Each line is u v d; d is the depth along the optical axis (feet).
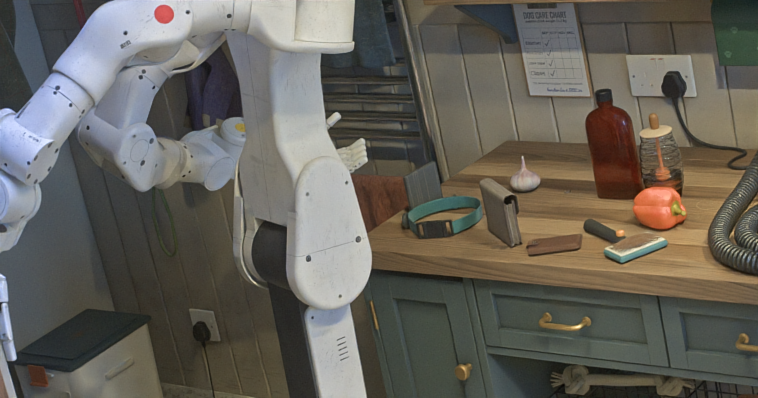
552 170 12.326
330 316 10.532
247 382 15.910
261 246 10.513
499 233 11.305
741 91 11.812
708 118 12.041
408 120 13.189
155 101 15.252
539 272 10.868
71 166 16.199
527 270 10.919
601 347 10.890
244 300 15.524
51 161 8.988
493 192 11.200
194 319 15.974
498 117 13.106
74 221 16.253
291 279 10.211
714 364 10.431
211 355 16.067
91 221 16.372
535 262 10.888
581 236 11.064
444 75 13.261
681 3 11.834
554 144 12.817
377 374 14.879
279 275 10.401
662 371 10.696
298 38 9.436
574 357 11.066
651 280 10.387
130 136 10.603
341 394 10.659
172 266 15.929
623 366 10.861
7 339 9.001
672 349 10.573
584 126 12.675
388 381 12.110
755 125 11.845
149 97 10.675
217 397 16.179
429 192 12.083
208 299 15.804
